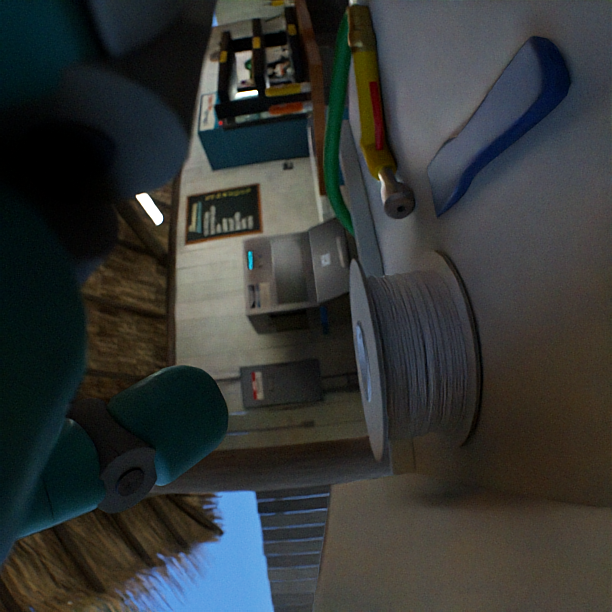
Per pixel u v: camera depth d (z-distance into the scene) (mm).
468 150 190
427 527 162
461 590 79
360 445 1474
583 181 113
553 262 145
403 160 362
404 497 273
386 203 346
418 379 256
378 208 537
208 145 3988
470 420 255
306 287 3262
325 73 1400
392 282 293
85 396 3291
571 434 137
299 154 4332
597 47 80
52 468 60
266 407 3587
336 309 3325
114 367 3645
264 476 1444
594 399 121
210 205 4322
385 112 393
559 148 123
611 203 100
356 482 466
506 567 86
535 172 145
